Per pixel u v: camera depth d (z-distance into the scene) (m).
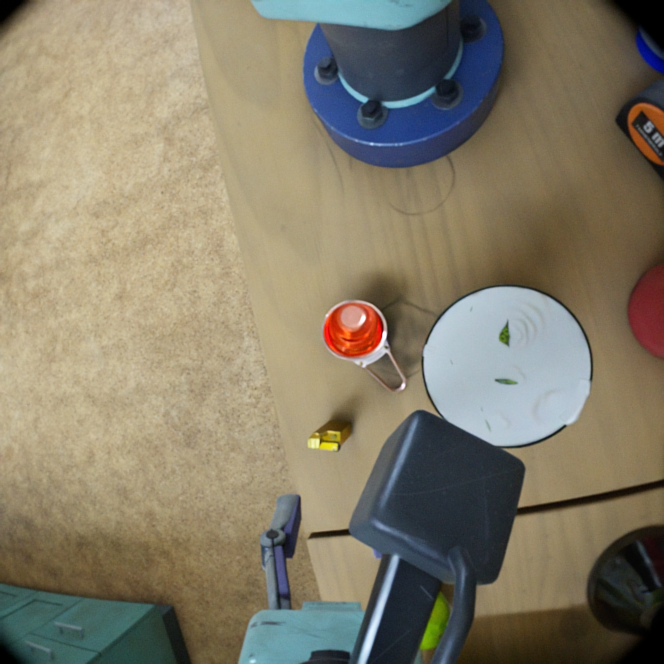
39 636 1.235
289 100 0.379
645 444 0.284
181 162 1.469
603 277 0.295
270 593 0.142
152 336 1.513
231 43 0.401
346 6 0.189
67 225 1.671
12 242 1.806
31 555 1.799
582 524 0.299
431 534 0.059
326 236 0.368
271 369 0.387
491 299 0.205
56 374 1.695
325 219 0.368
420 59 0.249
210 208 1.427
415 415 0.071
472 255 0.327
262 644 0.106
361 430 0.358
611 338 0.293
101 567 1.630
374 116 0.297
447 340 0.212
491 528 0.060
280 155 0.382
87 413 1.632
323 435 0.322
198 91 1.447
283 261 0.382
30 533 1.792
